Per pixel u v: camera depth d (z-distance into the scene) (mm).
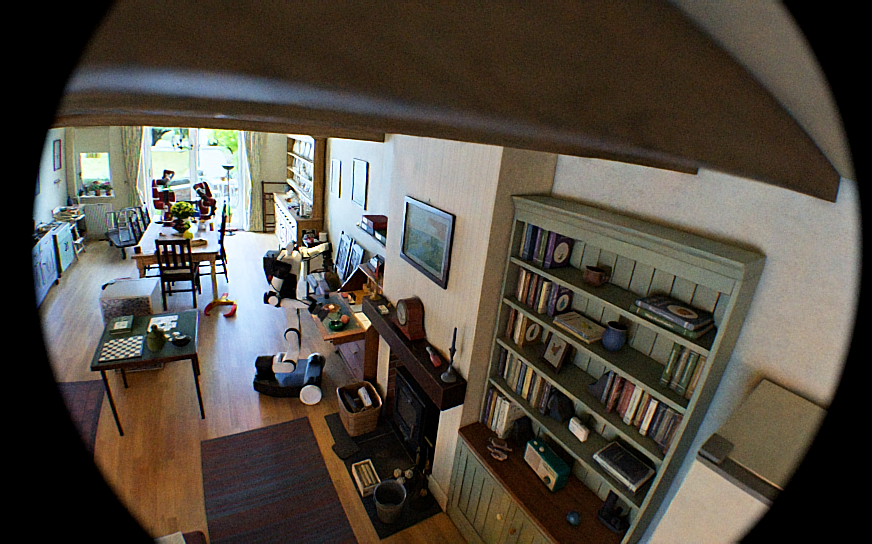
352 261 4817
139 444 2499
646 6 183
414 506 2455
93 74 83
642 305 1402
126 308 3091
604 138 198
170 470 2364
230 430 2867
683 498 864
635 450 1651
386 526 2289
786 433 895
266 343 4174
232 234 7821
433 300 2428
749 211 1247
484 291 2002
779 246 1166
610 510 1652
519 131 227
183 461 2472
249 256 6766
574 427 1799
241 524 2110
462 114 149
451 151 2148
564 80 166
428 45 126
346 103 159
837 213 991
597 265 1800
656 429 1417
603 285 1703
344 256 5423
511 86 151
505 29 141
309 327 4649
